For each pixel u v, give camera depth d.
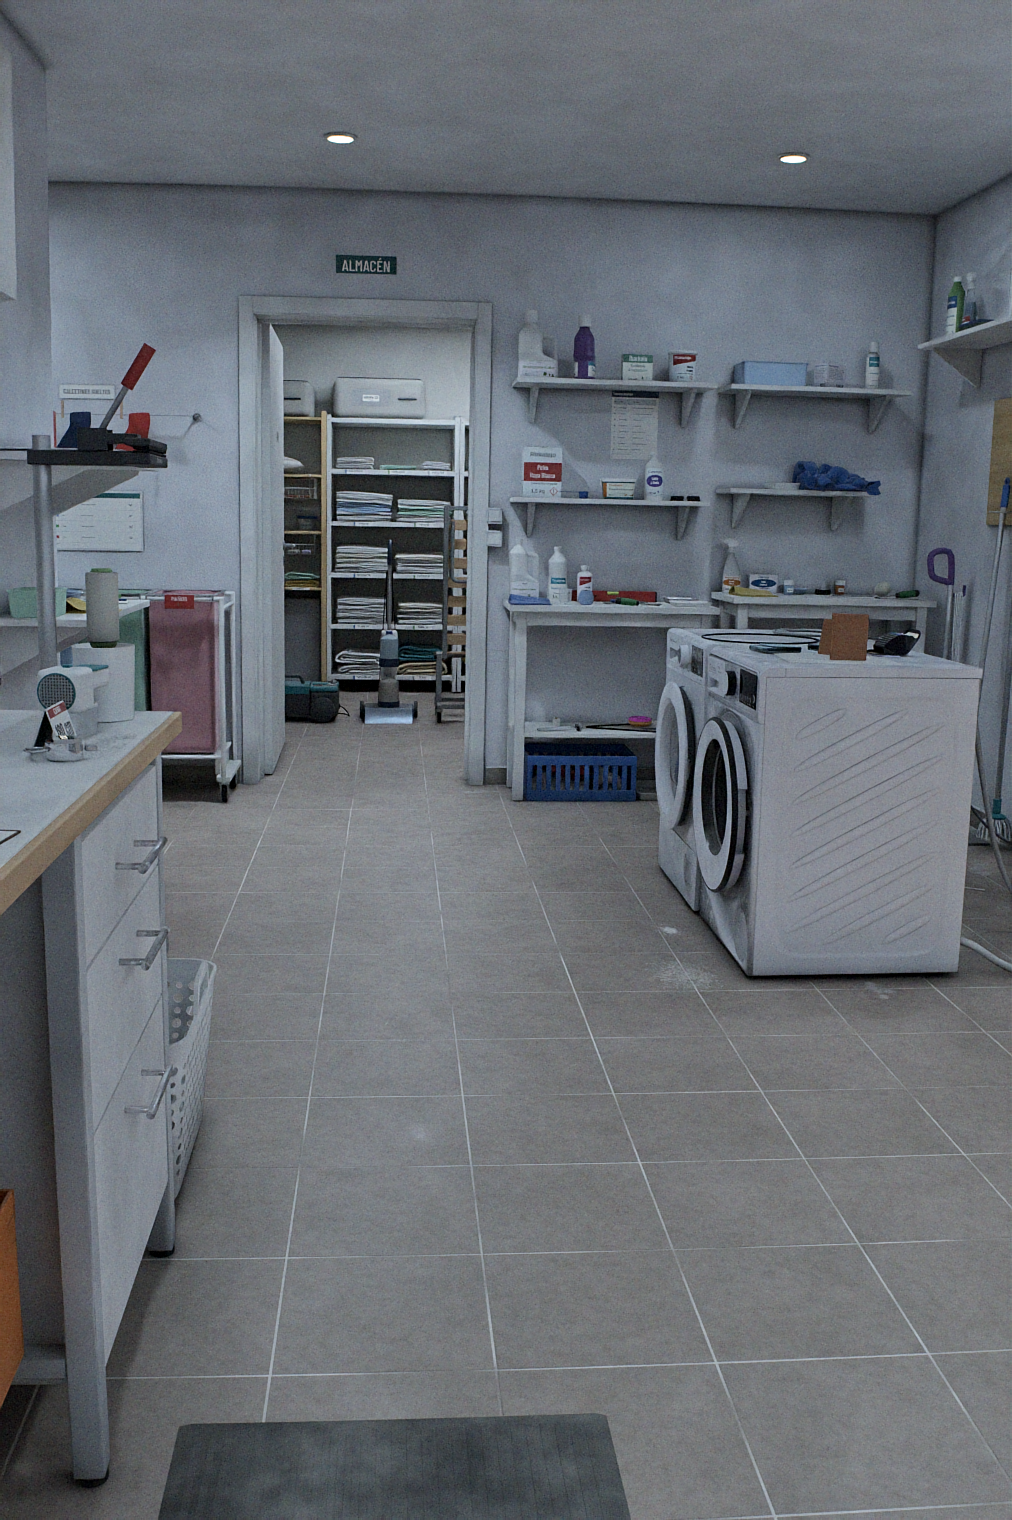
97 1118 1.682
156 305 5.853
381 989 3.568
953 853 3.670
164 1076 1.956
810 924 3.679
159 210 5.785
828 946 3.695
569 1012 3.428
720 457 6.156
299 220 5.837
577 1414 1.862
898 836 3.654
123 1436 1.798
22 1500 1.669
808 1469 1.762
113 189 5.755
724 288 6.025
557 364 5.878
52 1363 1.664
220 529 6.043
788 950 3.688
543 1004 3.481
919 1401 1.905
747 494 5.962
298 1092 2.915
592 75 4.248
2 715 2.069
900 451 6.214
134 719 2.054
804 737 3.584
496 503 6.117
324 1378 1.937
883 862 3.664
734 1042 3.248
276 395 6.554
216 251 5.833
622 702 6.322
